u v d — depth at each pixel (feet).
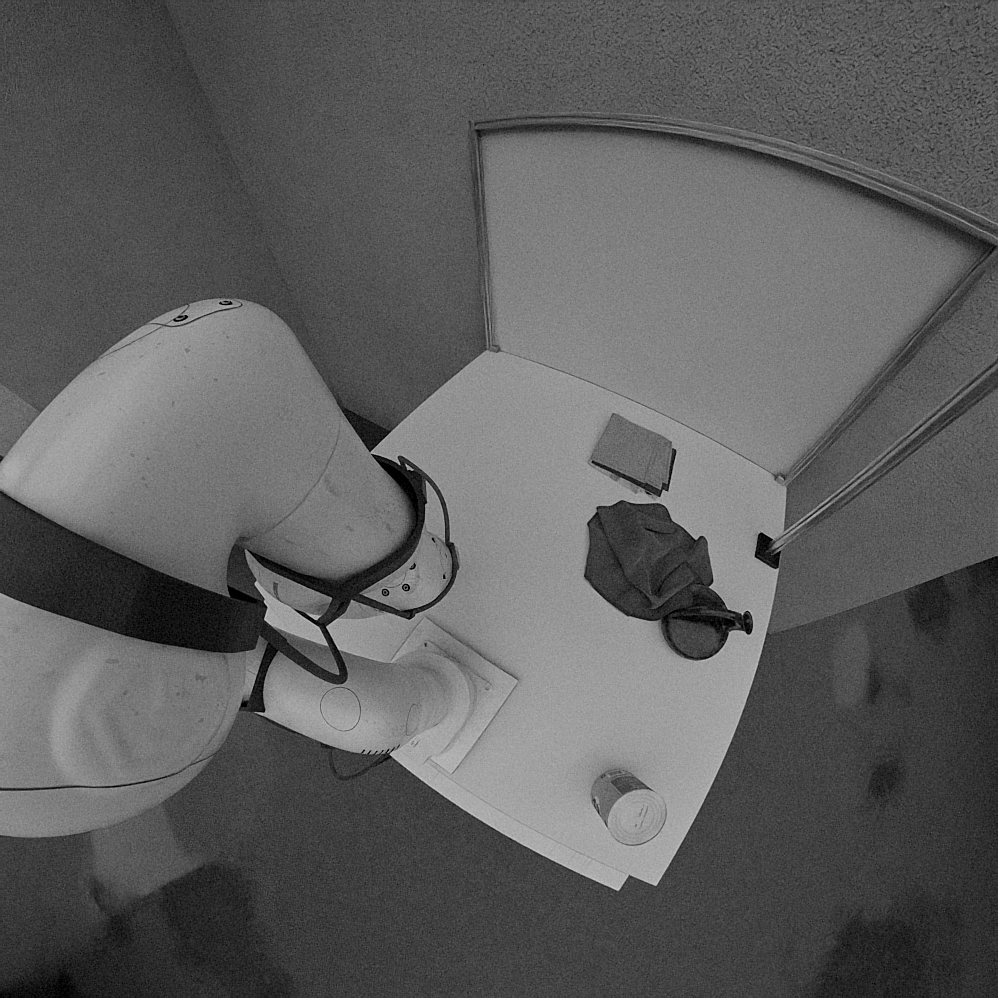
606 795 0.943
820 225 0.779
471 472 2.079
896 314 0.781
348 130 1.574
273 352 0.235
